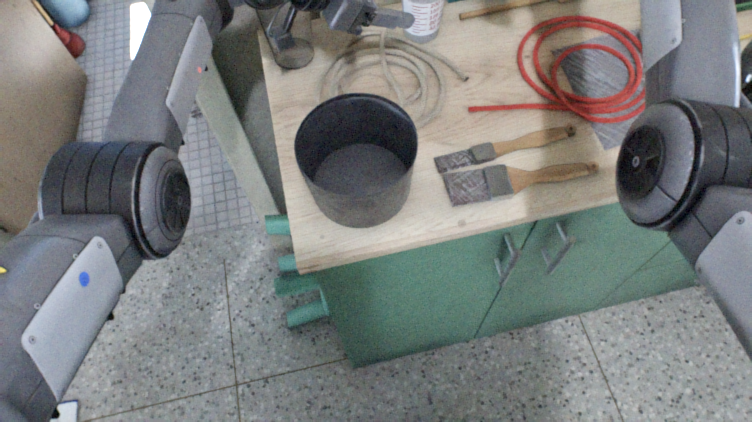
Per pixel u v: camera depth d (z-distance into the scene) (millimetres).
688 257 337
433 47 854
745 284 286
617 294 1326
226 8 583
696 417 1371
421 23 816
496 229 722
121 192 369
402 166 750
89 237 332
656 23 405
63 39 2004
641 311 1504
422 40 862
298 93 822
